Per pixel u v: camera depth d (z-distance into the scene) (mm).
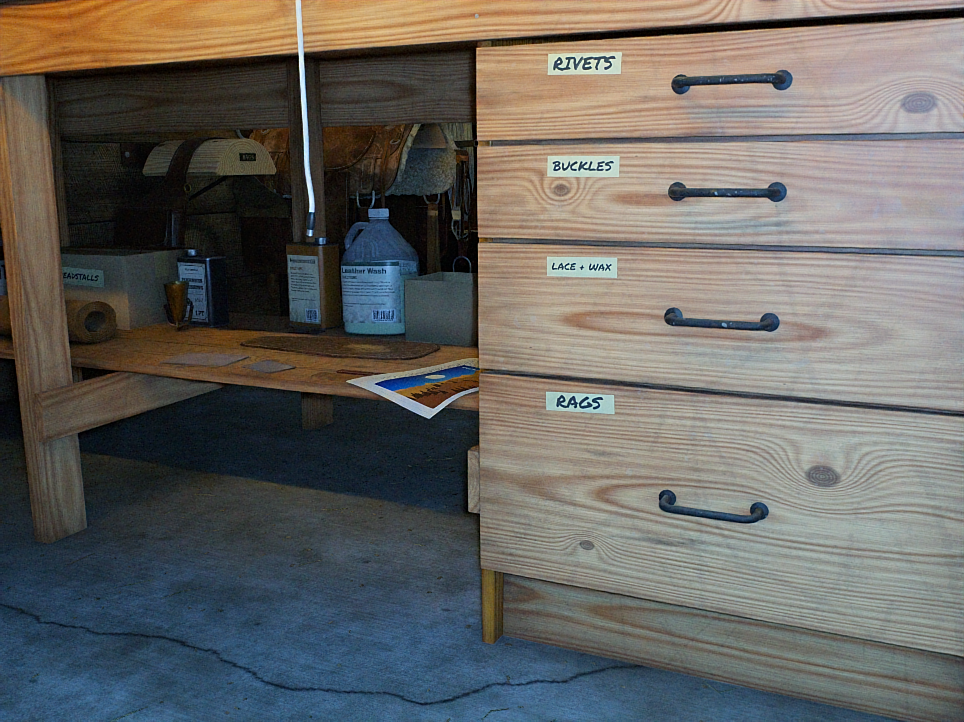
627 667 1273
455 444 2308
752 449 1108
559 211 1155
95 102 2670
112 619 1419
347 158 3317
